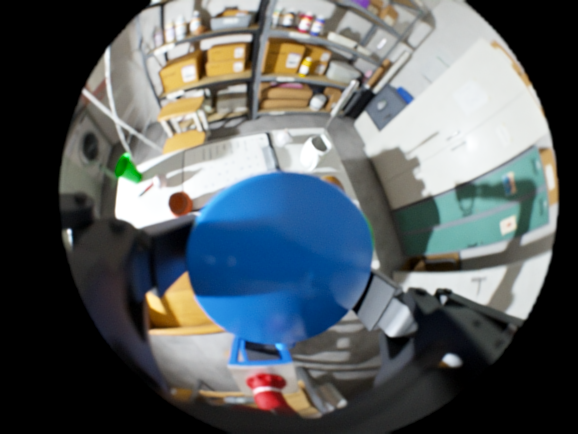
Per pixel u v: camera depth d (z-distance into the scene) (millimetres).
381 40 869
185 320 191
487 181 479
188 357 360
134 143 734
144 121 765
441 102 660
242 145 419
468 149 589
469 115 477
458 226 776
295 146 488
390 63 979
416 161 1098
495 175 398
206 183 346
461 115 545
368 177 1595
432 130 848
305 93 1271
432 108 763
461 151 655
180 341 423
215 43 572
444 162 832
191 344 463
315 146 467
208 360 443
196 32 263
